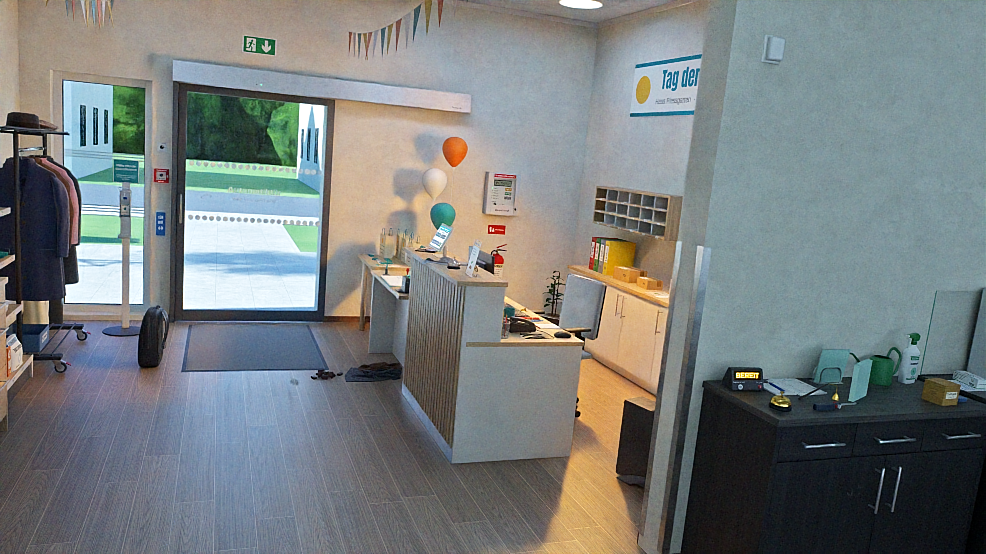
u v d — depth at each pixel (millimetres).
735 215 3231
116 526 3380
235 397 5165
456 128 7653
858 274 3531
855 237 3482
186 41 6671
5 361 4221
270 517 3582
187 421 4666
